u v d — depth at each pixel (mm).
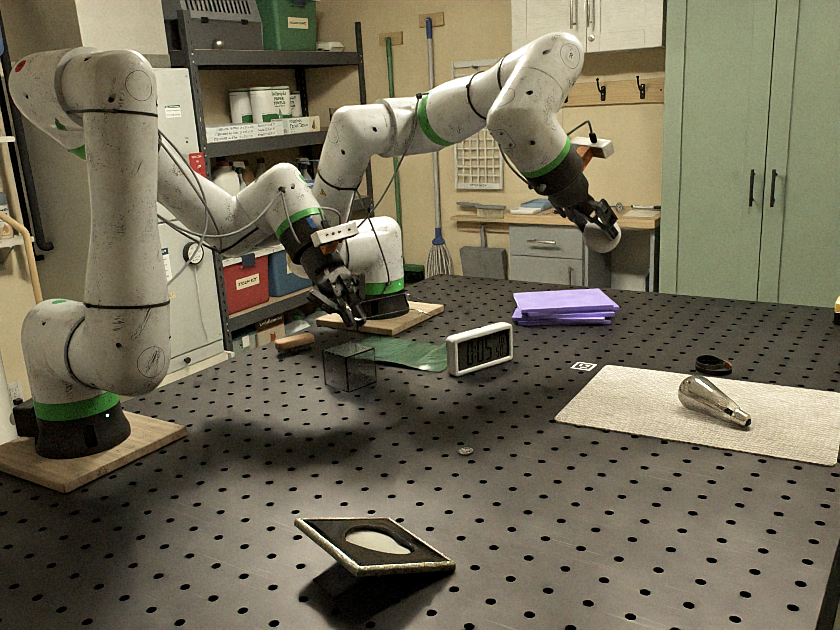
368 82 4321
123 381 1222
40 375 1330
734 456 1271
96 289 1201
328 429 1468
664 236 3253
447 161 4188
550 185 1419
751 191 2996
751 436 1330
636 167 3674
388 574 946
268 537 1112
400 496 1203
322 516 1159
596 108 3702
